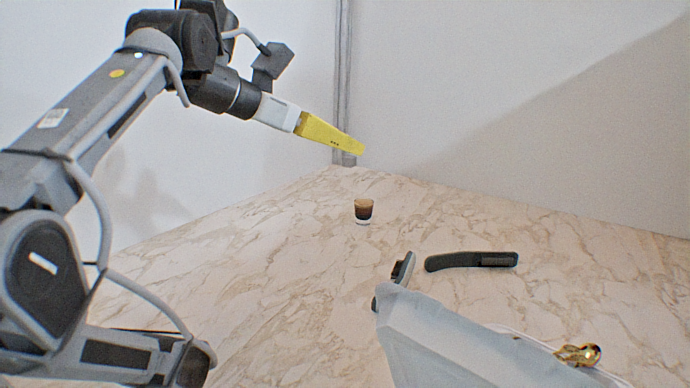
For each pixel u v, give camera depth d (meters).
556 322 0.807
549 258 1.030
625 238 1.136
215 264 0.968
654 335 0.777
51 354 0.287
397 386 0.494
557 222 1.219
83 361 0.339
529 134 1.285
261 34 1.228
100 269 0.316
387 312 0.435
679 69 1.055
